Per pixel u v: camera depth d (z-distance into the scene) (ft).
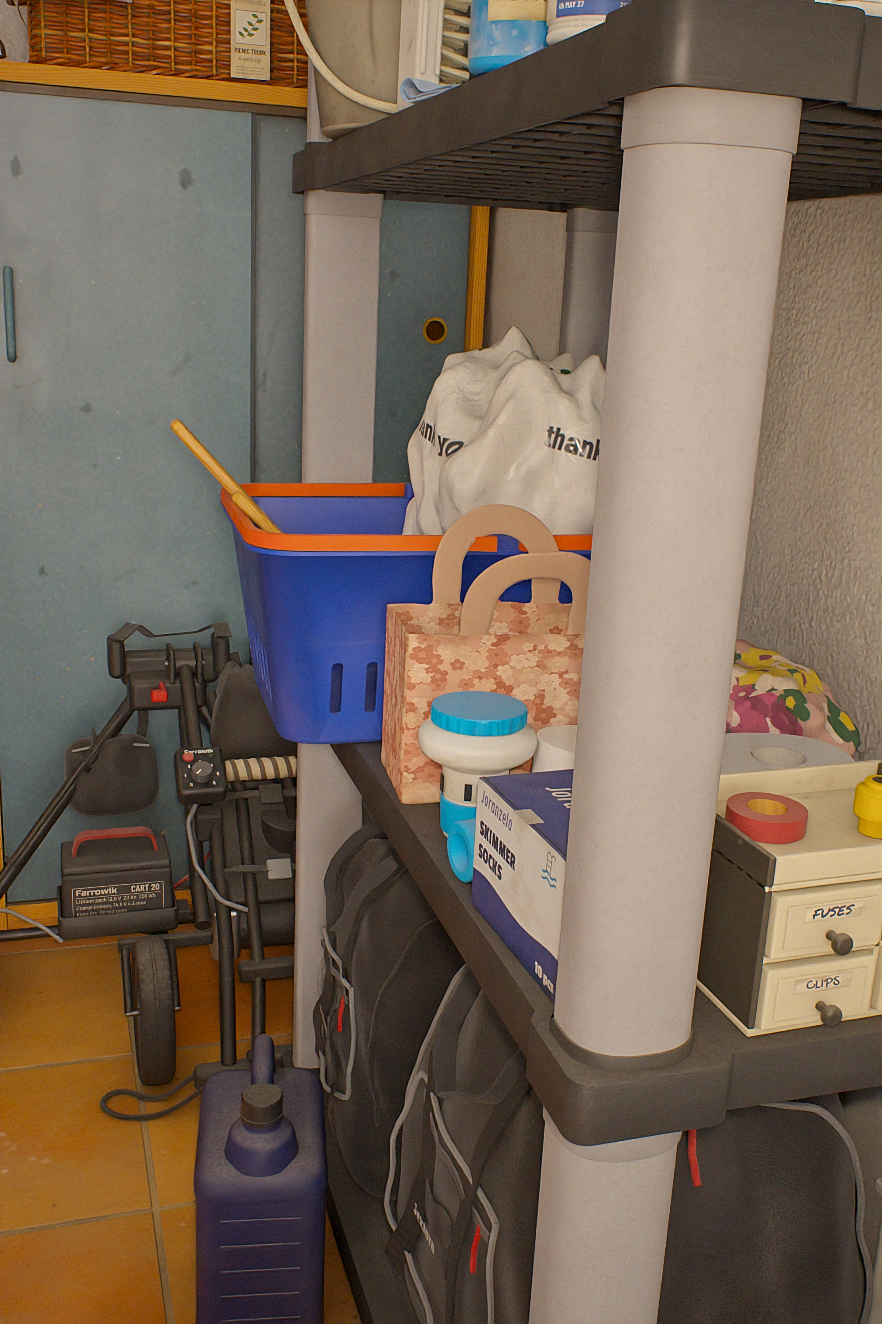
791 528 4.116
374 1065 4.499
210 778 5.689
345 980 4.516
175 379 6.344
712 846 2.605
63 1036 5.969
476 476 3.924
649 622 2.155
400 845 3.539
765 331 2.068
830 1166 3.268
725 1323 3.139
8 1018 6.090
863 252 3.710
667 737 2.215
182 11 5.890
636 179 2.022
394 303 6.613
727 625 2.198
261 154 6.219
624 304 2.081
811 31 1.895
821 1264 3.261
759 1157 3.151
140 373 6.287
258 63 6.017
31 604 6.451
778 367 4.140
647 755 2.221
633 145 2.016
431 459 4.164
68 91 5.834
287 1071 4.546
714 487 2.102
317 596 3.780
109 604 6.566
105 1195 4.951
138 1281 4.535
